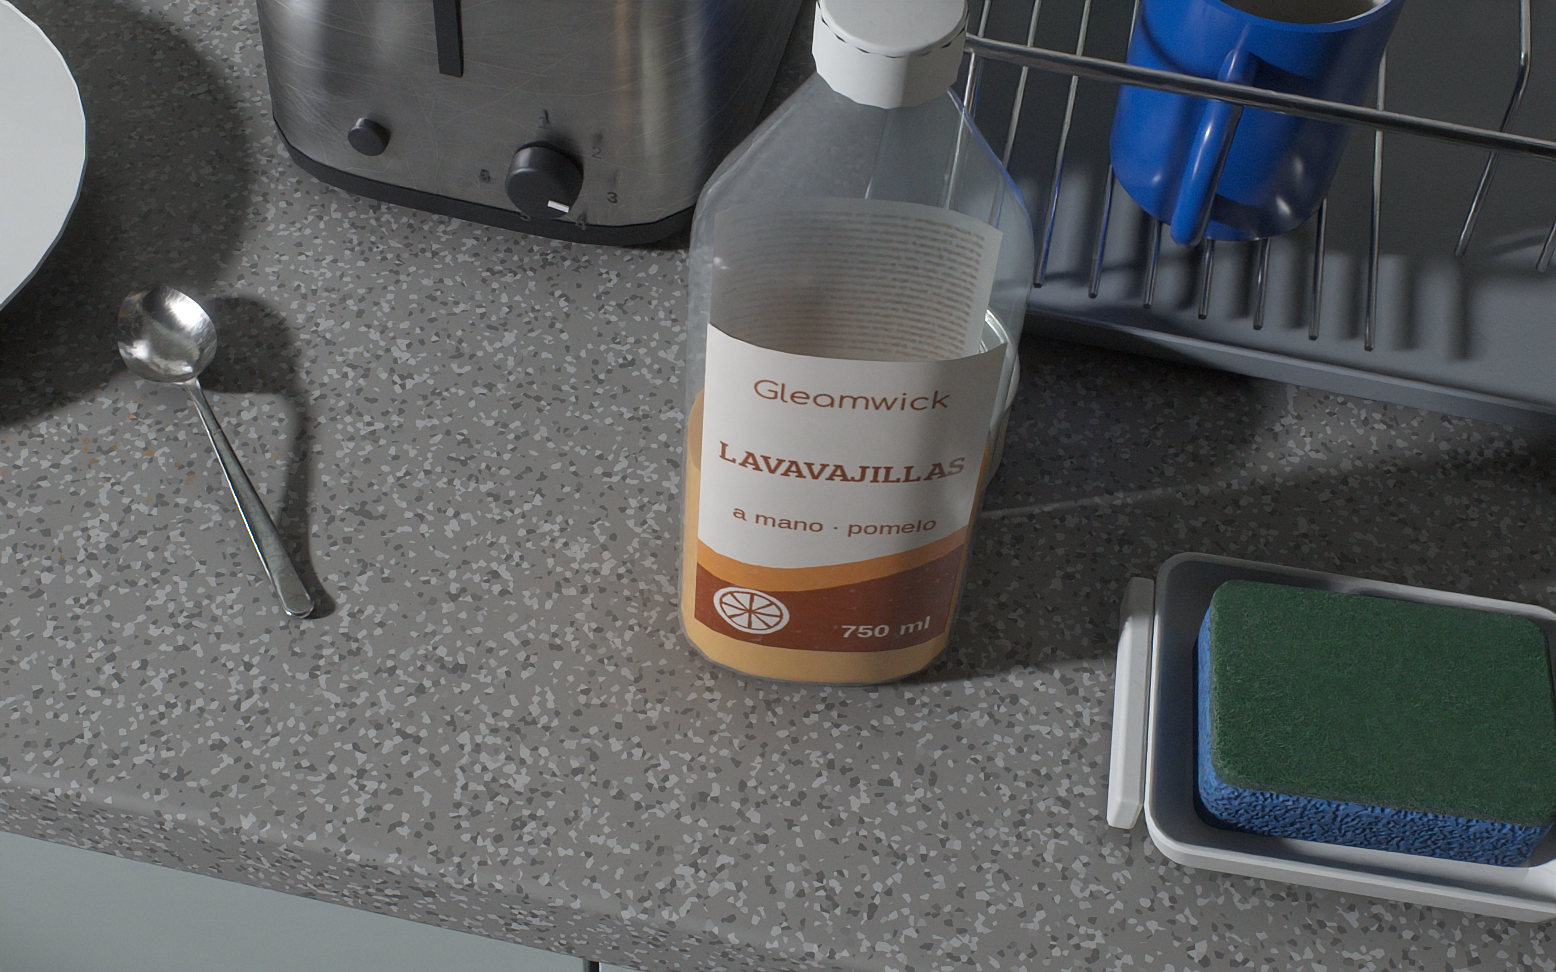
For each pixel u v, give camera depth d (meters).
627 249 0.717
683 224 0.712
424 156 0.691
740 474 0.539
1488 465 0.682
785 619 0.586
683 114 0.672
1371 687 0.586
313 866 0.589
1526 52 0.688
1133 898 0.583
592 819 0.588
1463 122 0.773
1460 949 0.579
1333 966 0.574
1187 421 0.686
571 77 0.651
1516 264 0.731
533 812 0.588
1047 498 0.664
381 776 0.592
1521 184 0.755
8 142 0.708
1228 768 0.568
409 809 0.586
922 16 0.442
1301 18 0.711
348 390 0.674
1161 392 0.693
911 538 0.556
